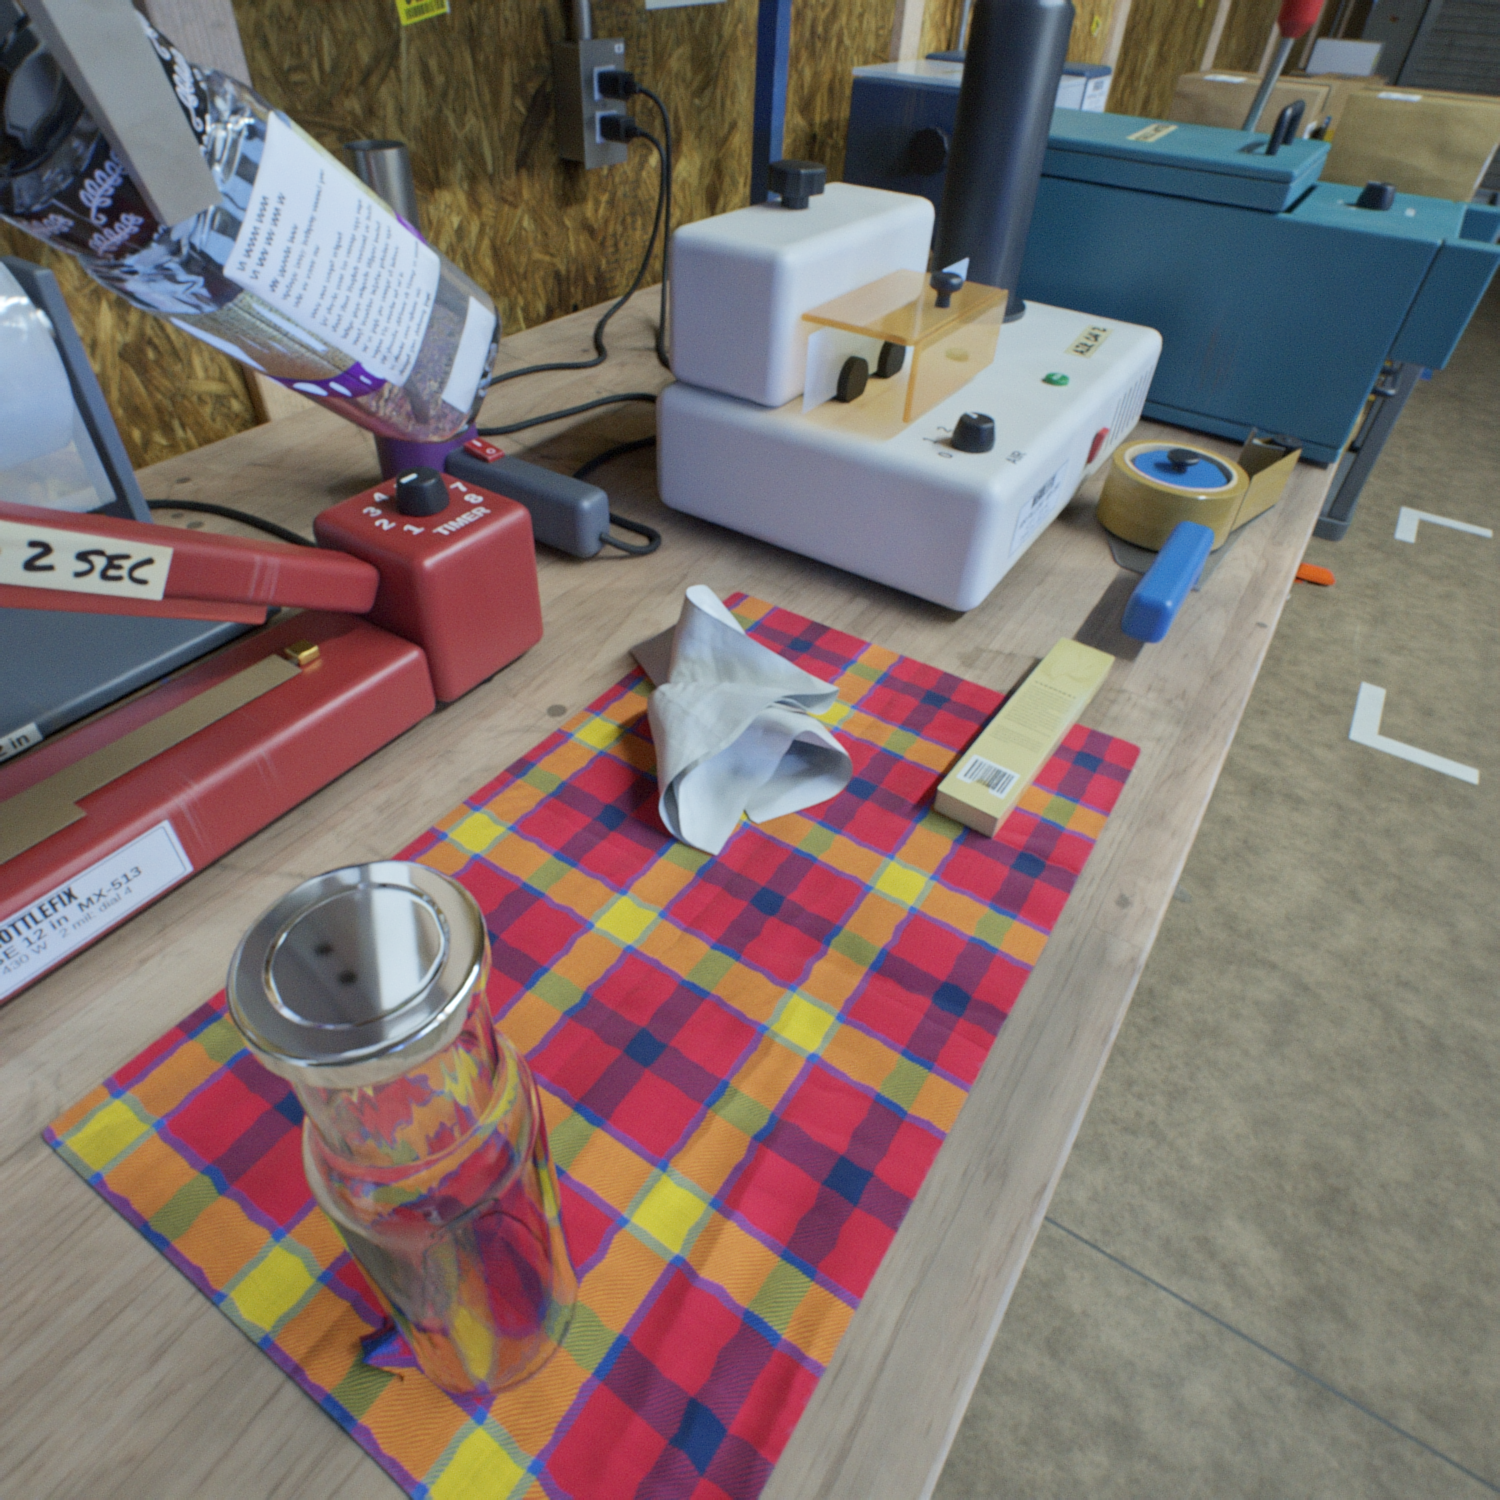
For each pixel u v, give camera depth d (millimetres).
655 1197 329
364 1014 164
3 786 396
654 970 402
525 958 404
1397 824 1786
